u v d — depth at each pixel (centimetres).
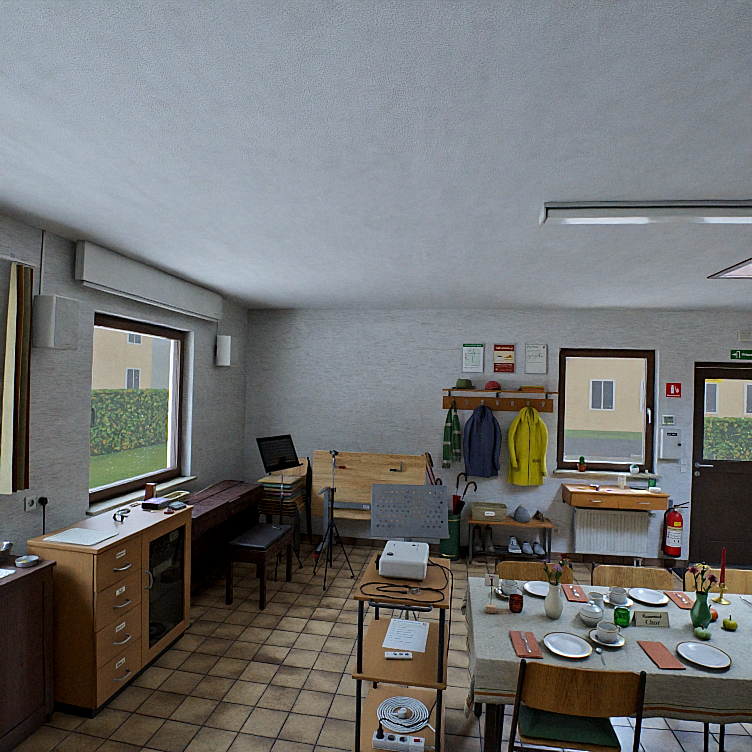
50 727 225.3
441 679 200.2
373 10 103.7
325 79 129.1
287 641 319.4
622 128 147.8
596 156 167.0
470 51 116.1
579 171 179.4
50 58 119.7
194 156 175.9
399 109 142.8
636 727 160.9
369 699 245.1
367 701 243.4
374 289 417.9
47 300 253.4
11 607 207.7
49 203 224.5
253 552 366.1
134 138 162.5
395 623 251.6
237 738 226.8
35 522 265.2
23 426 246.6
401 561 222.2
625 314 481.6
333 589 405.7
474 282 378.5
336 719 243.9
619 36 108.0
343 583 418.9
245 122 151.9
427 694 250.4
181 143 166.1
